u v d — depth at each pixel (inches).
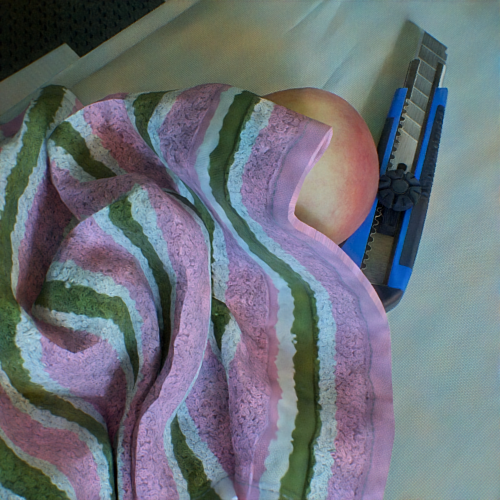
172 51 19.96
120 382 15.50
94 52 20.06
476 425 15.94
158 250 14.71
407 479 15.47
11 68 61.98
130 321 14.94
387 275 16.82
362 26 20.38
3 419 13.92
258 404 14.52
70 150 16.37
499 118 19.18
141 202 14.59
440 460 15.63
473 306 17.06
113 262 14.82
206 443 15.27
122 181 15.17
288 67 19.78
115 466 15.17
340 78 19.65
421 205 17.50
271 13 20.53
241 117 14.69
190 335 14.35
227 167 14.56
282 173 13.98
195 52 19.95
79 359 14.12
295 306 16.63
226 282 16.97
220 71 19.70
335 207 15.28
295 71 19.73
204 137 15.01
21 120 18.02
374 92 19.48
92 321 14.40
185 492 14.43
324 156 15.02
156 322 14.83
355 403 15.45
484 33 20.32
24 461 13.03
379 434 15.03
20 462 12.96
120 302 14.69
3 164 15.50
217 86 15.62
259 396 14.60
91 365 14.50
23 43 63.06
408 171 17.99
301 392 15.38
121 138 16.95
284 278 16.44
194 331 14.42
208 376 15.85
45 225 16.34
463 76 19.72
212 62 19.82
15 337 13.86
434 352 16.60
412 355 16.56
